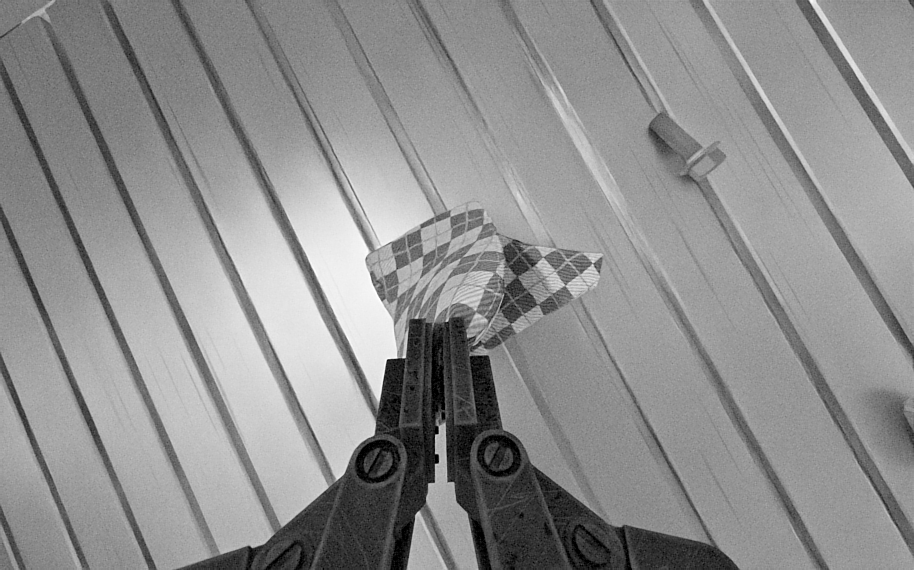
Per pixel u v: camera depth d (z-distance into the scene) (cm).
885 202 22.1
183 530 27.0
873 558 21.8
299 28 26.7
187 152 27.6
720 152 21.2
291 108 26.7
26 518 28.6
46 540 28.4
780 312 23.2
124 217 28.1
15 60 29.5
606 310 23.9
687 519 23.1
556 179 24.4
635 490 23.4
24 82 29.4
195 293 27.3
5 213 29.4
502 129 24.9
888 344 21.9
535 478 6.6
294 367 26.3
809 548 23.3
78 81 28.8
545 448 24.1
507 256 24.2
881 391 21.9
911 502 21.7
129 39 28.3
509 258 24.2
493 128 24.9
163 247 27.7
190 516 27.0
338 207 26.1
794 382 22.5
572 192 24.3
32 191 29.1
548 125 24.5
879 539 21.8
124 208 28.2
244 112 27.1
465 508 8.0
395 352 25.4
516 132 24.8
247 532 26.5
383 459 7.0
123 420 27.8
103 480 27.9
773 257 22.8
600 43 24.2
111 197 28.3
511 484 6.5
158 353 27.5
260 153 26.9
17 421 28.9
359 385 26.1
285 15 26.9
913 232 21.9
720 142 21.2
